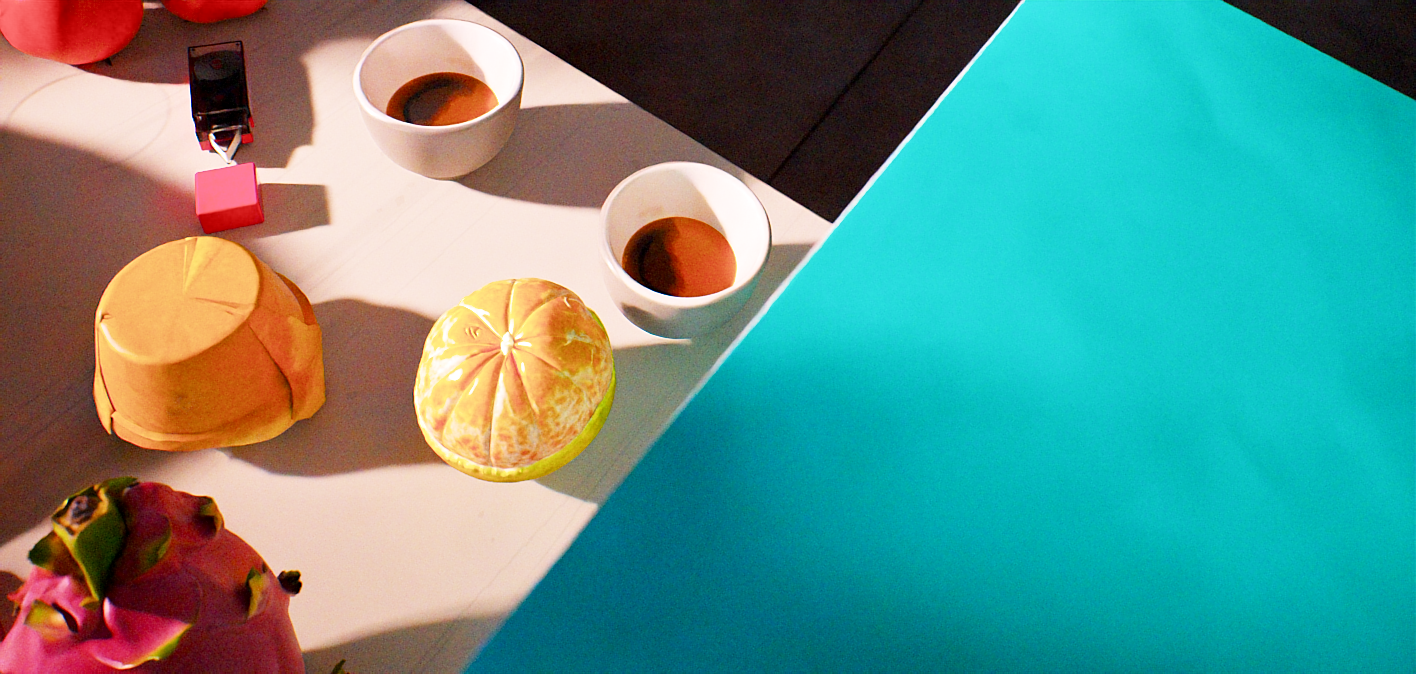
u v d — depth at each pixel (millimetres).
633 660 124
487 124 432
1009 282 180
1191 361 175
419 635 336
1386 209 215
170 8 490
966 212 190
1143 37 243
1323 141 228
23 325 383
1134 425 164
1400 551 157
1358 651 144
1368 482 165
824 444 150
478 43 473
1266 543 153
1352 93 244
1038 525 148
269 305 349
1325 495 162
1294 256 199
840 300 170
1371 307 194
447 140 426
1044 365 169
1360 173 222
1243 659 140
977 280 179
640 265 426
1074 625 139
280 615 285
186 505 277
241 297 342
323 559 347
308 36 519
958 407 159
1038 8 242
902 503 146
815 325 165
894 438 153
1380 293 197
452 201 464
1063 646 136
